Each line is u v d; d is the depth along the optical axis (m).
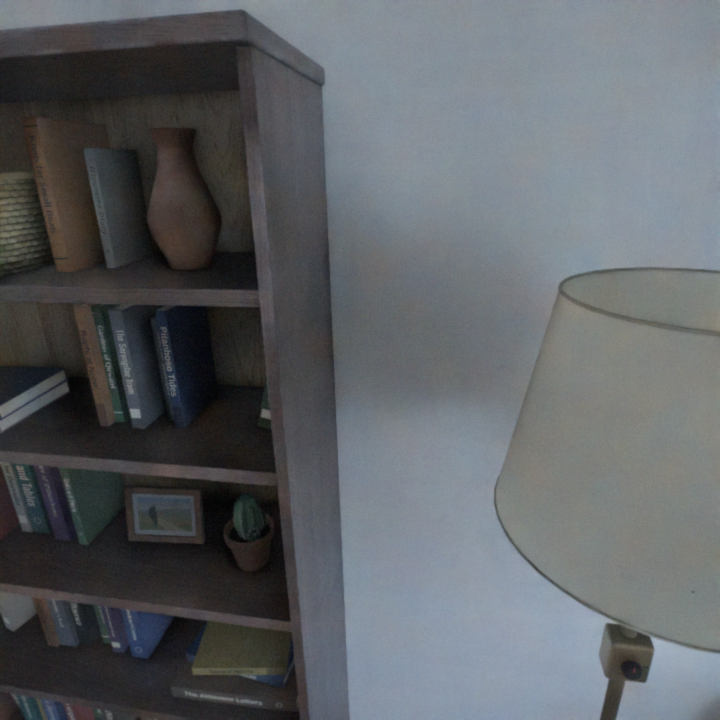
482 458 0.999
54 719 1.168
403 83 0.786
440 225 0.853
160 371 0.831
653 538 0.475
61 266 0.753
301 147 0.694
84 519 0.974
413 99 0.792
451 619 1.162
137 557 0.953
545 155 0.789
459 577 1.114
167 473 0.742
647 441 0.467
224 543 0.984
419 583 1.139
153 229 0.713
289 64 0.617
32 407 0.899
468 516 1.053
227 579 0.898
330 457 0.957
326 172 0.854
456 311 0.902
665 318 0.711
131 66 0.597
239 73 0.523
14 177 0.720
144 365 0.830
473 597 1.128
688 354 0.438
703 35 0.702
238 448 0.774
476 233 0.848
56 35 0.513
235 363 0.981
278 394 0.653
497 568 1.088
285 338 0.660
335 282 0.920
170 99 0.825
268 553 0.924
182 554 0.958
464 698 1.247
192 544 0.983
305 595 0.814
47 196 0.716
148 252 0.866
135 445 0.789
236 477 0.723
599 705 1.181
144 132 0.851
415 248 0.874
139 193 0.834
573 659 1.144
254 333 0.951
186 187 0.700
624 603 0.498
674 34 0.707
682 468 0.453
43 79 0.664
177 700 0.980
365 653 1.248
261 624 0.823
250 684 0.976
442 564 1.109
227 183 0.858
